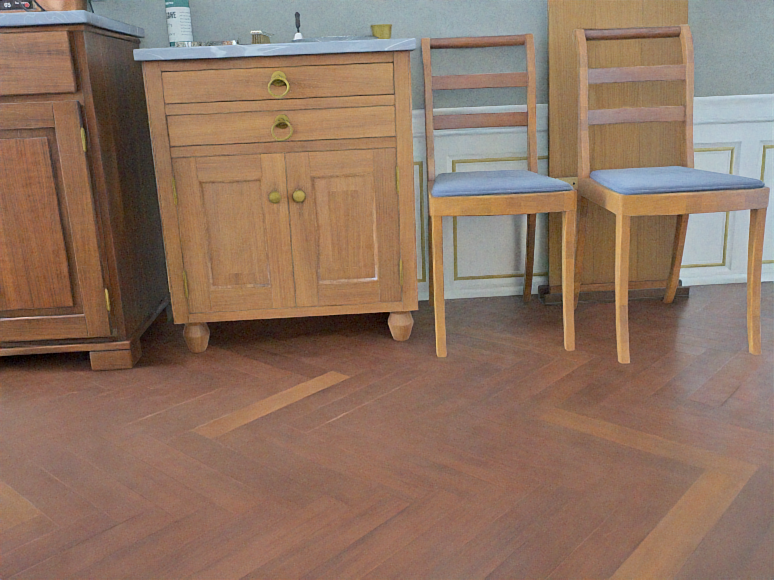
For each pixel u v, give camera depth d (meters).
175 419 1.717
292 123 1.984
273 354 2.118
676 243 2.330
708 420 1.598
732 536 1.193
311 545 1.216
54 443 1.621
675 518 1.248
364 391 1.830
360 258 2.092
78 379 1.991
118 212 2.019
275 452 1.538
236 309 2.109
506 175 2.148
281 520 1.291
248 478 1.438
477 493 1.350
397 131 2.005
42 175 1.885
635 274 2.484
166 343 2.253
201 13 2.333
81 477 1.469
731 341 2.066
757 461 1.420
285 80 1.937
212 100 1.957
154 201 2.394
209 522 1.295
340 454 1.518
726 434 1.532
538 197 1.947
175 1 2.114
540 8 2.386
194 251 2.059
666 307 2.396
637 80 2.221
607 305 2.445
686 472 1.392
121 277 2.015
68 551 1.228
